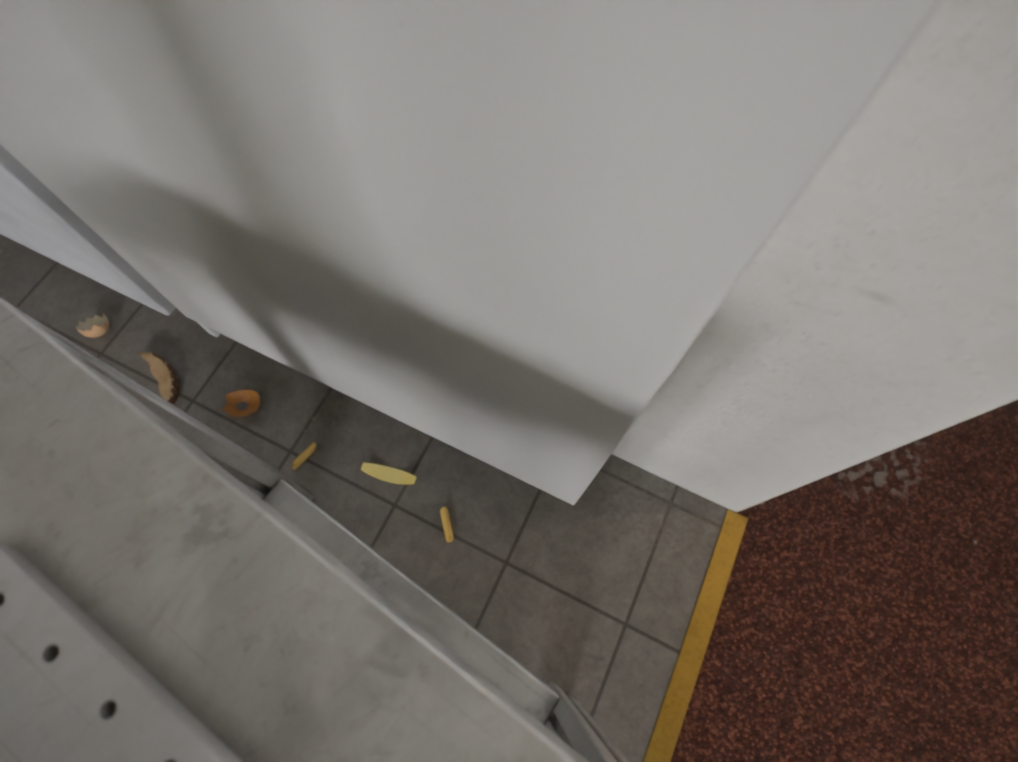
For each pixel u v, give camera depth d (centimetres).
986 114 21.4
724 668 66.2
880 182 25.7
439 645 27.2
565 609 68.4
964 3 18.9
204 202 35.6
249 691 23.0
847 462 48.9
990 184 23.6
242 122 25.4
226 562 24.8
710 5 12.4
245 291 48.8
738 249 18.3
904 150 24.0
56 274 84.7
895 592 69.5
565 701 50.1
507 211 22.1
